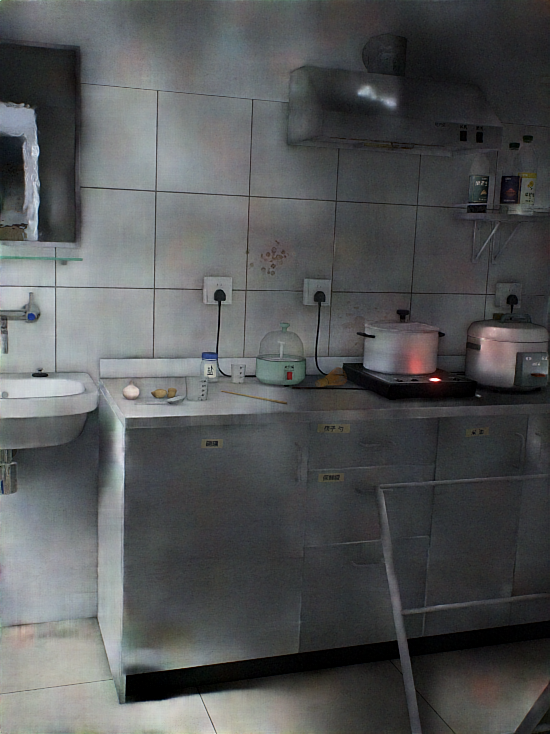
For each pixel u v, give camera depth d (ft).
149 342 8.663
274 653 7.707
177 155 8.437
